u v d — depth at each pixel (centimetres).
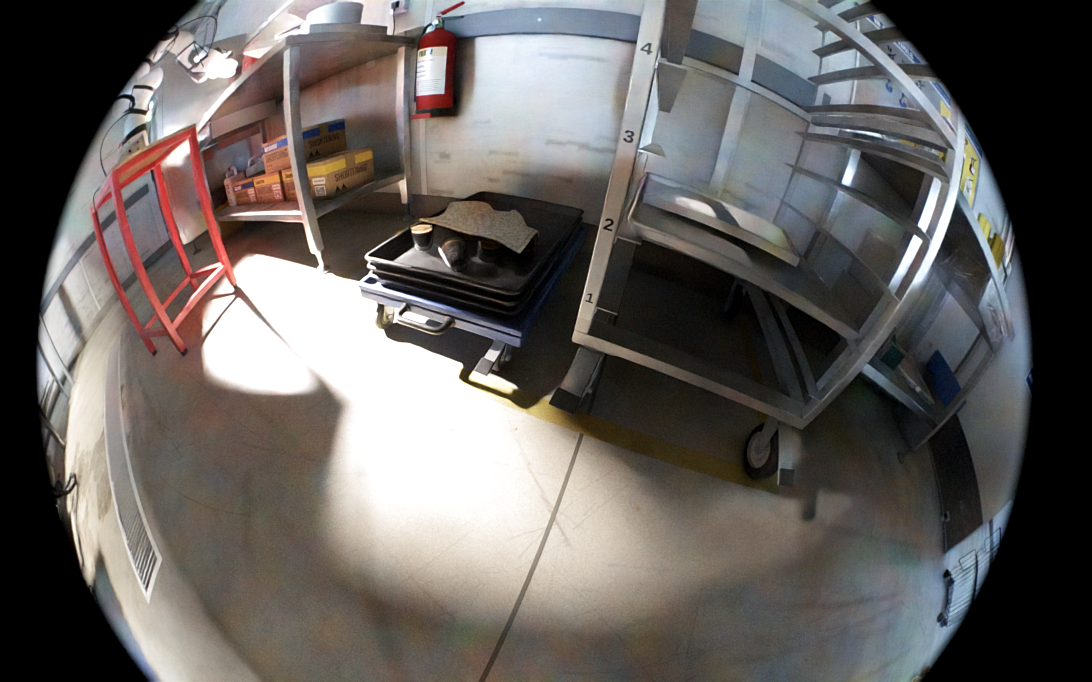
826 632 23.2
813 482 51.7
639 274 107.0
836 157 45.6
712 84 52.7
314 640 24.1
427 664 26.9
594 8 44.3
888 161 23.6
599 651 30.9
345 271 90.9
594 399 64.6
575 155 89.6
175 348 55.8
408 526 42.2
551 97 75.6
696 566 40.6
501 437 56.1
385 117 93.6
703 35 38.9
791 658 22.2
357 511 42.0
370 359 65.3
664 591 37.8
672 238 35.1
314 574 32.3
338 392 57.8
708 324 90.8
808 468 54.7
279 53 25.6
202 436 41.1
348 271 91.0
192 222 96.2
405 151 99.2
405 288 62.4
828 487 50.3
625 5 40.3
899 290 19.7
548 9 47.0
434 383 62.9
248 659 14.6
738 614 32.9
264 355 61.4
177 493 29.1
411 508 44.5
